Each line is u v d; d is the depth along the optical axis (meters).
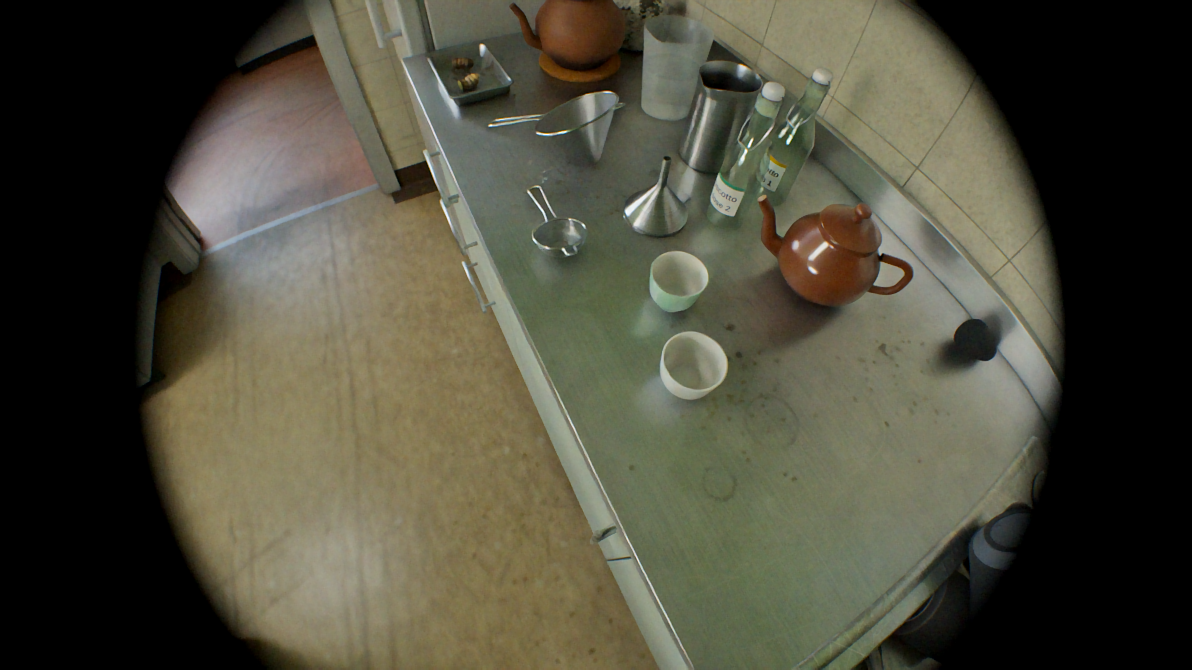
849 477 0.445
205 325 1.497
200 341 1.460
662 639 0.648
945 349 0.537
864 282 0.486
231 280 1.610
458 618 1.092
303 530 1.171
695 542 0.408
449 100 0.761
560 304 0.540
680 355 0.492
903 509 0.429
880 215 0.655
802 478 0.443
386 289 1.619
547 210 0.622
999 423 0.484
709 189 0.664
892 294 0.529
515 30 0.938
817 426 0.474
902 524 0.420
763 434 0.467
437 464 1.301
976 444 0.469
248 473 1.237
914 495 0.437
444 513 1.230
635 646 1.082
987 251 0.526
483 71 0.817
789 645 0.362
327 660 1.002
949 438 0.472
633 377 0.493
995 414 0.491
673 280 0.552
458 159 0.673
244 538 1.137
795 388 0.497
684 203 0.645
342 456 1.292
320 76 2.442
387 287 1.624
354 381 1.422
